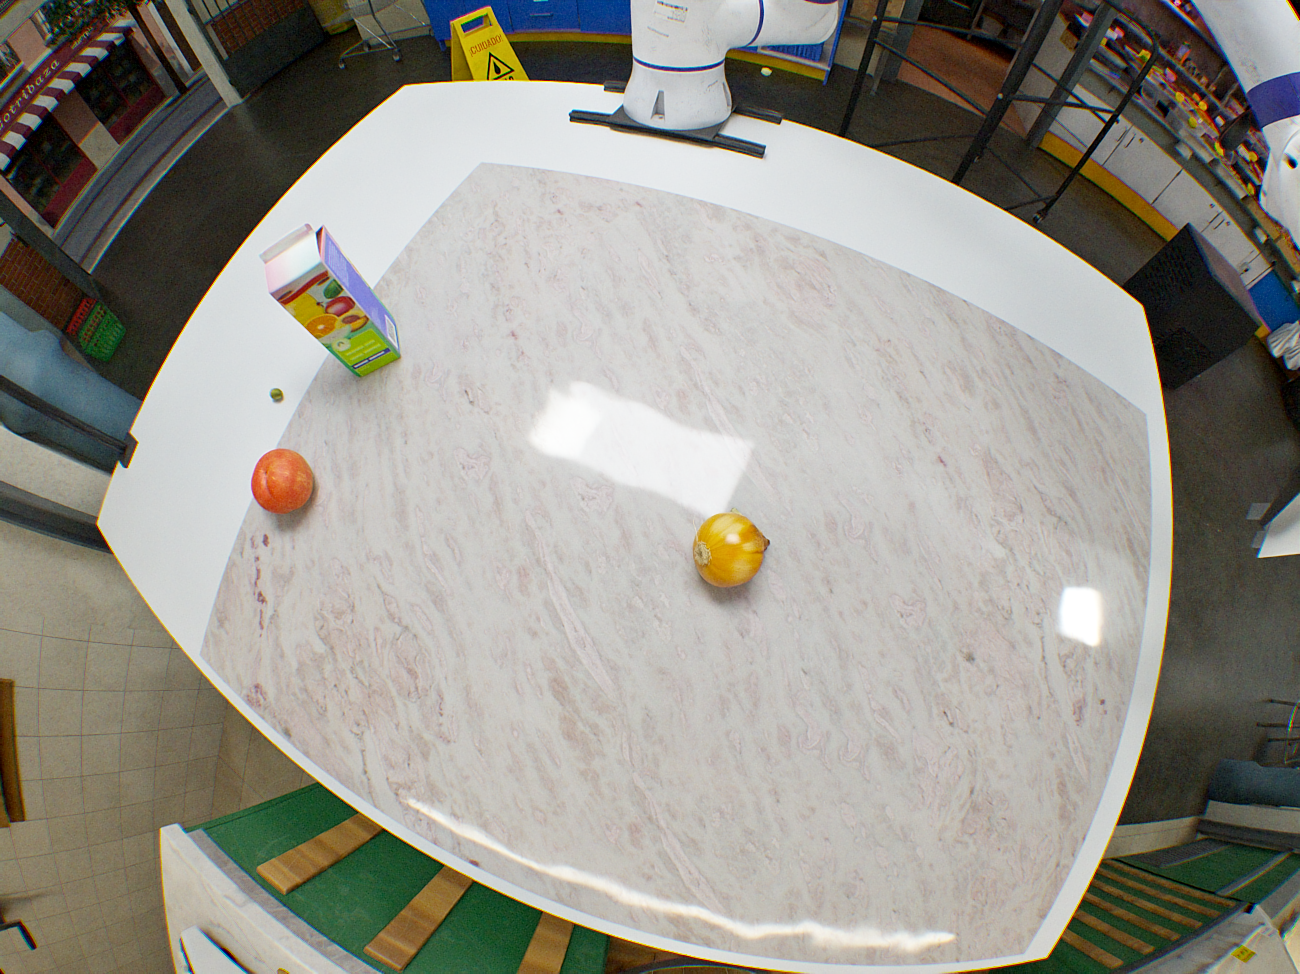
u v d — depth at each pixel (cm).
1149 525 47.9
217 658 42.5
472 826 38.7
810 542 48.1
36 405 27.8
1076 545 47.4
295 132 197.1
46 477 37.0
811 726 42.3
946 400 53.3
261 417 53.0
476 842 38.1
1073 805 36.4
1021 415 52.9
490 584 46.7
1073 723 40.2
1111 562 46.4
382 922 28.4
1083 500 49.2
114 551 46.0
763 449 51.1
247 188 179.9
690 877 37.3
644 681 44.0
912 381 54.0
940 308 57.8
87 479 48.6
